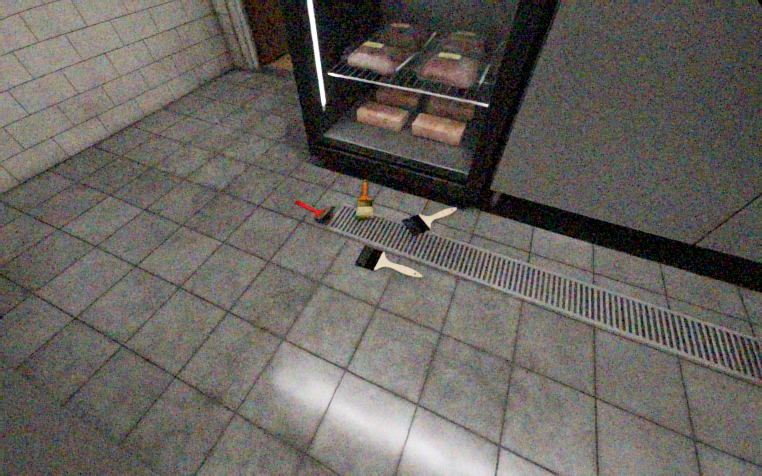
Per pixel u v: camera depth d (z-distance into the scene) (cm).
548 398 74.5
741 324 86.5
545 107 79.1
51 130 130.1
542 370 78.6
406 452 67.7
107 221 113.1
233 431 70.5
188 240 107.0
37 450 42.0
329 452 67.8
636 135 75.2
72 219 113.9
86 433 58.5
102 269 99.5
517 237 107.1
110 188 124.9
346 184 125.4
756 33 55.7
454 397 74.7
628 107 71.9
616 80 69.3
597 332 85.0
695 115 68.1
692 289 93.6
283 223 111.9
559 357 80.7
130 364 80.2
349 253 103.0
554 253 102.5
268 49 200.9
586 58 68.7
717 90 63.8
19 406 53.0
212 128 153.8
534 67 76.7
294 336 84.8
